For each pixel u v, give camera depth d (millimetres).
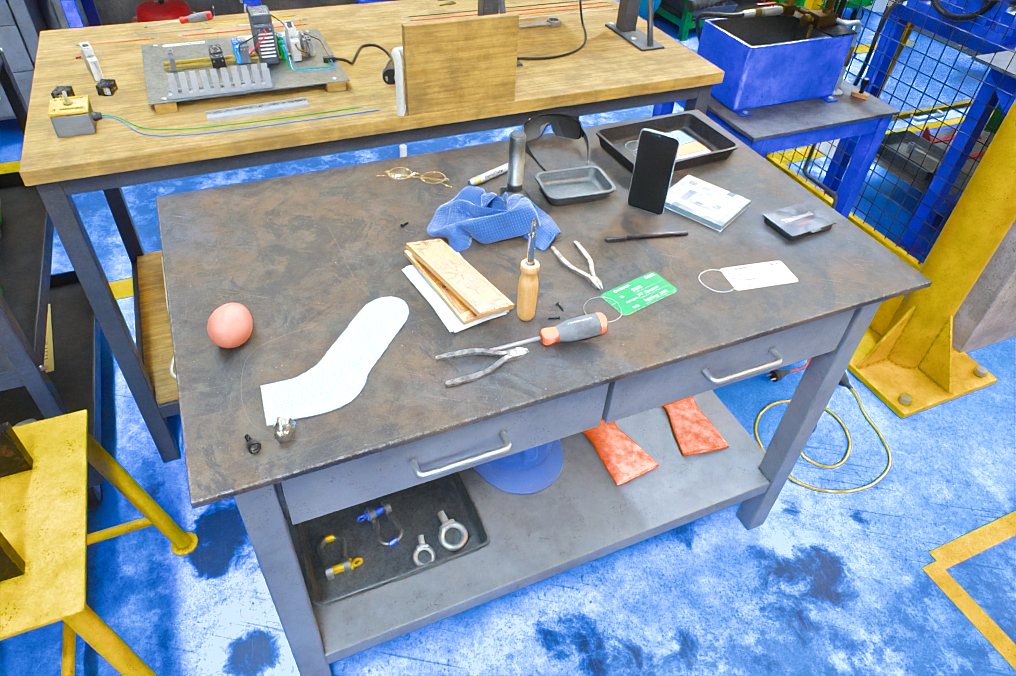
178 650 1452
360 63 1620
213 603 1529
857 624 1566
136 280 2018
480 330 1049
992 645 1545
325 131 1380
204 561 1601
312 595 1307
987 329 2200
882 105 2221
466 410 931
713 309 1113
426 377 972
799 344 1240
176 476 1766
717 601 1590
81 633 1033
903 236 2678
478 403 941
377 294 1100
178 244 1171
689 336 1062
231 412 909
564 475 1585
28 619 975
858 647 1527
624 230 1267
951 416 2050
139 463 1790
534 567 1414
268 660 1446
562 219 1284
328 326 1040
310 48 1564
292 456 862
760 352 1202
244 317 975
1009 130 1694
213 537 1646
